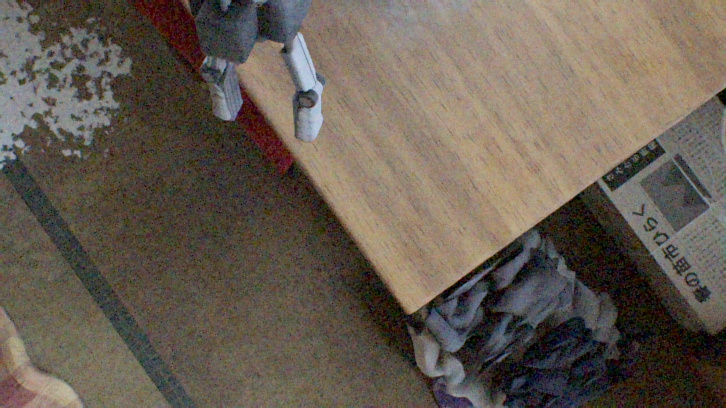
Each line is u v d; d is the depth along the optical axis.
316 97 0.520
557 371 1.248
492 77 0.716
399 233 0.712
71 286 1.428
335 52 0.716
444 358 1.334
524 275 1.264
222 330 1.427
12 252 1.430
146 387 1.424
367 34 0.717
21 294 1.428
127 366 1.425
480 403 1.319
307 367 1.425
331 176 0.713
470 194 0.713
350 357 1.426
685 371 1.426
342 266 1.430
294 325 1.427
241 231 1.431
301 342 1.427
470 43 0.717
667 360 1.427
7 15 1.435
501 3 0.718
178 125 1.436
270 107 0.715
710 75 0.716
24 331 1.426
